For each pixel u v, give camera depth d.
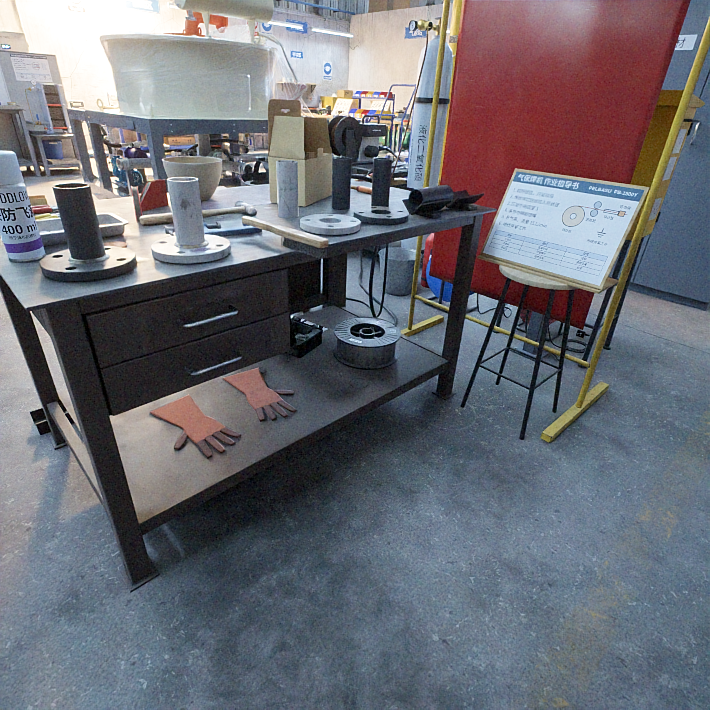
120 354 0.892
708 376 2.185
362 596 1.144
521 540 1.312
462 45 1.756
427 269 2.761
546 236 1.520
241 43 3.618
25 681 0.950
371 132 3.375
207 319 0.950
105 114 3.959
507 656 1.033
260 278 1.050
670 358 2.329
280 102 1.419
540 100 1.613
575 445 1.693
